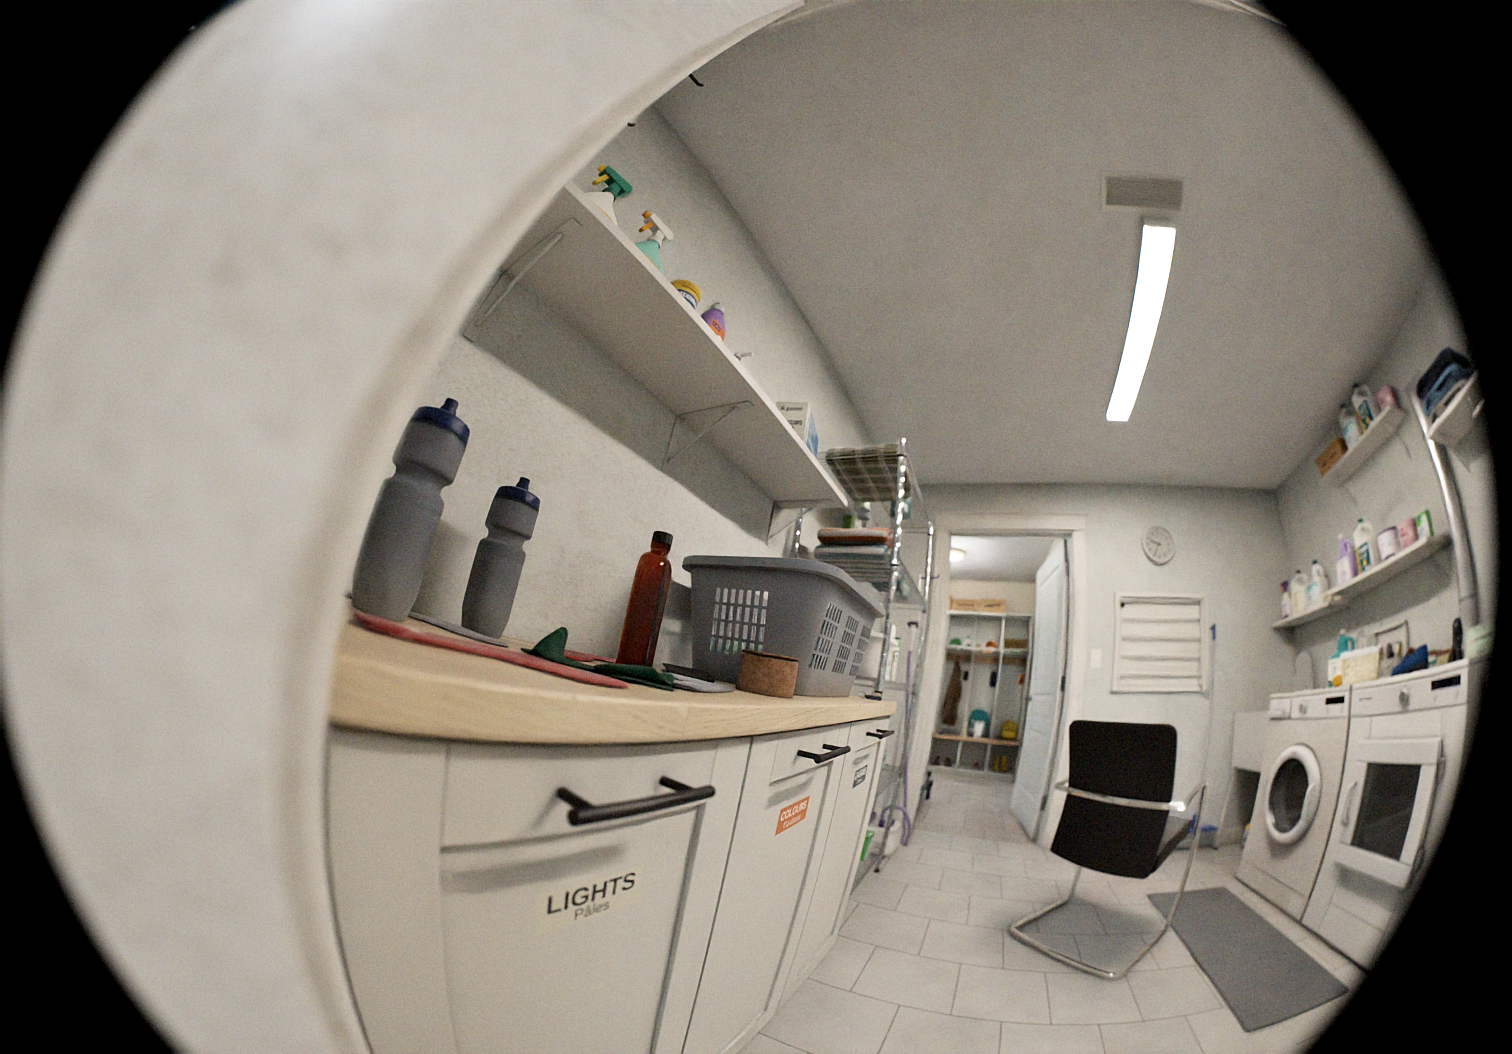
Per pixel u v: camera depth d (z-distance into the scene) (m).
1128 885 1.073
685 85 0.757
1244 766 1.059
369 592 0.296
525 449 0.690
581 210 0.477
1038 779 2.168
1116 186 0.653
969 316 1.460
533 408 0.696
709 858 0.398
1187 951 0.442
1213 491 1.753
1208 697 1.486
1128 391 1.405
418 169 0.052
